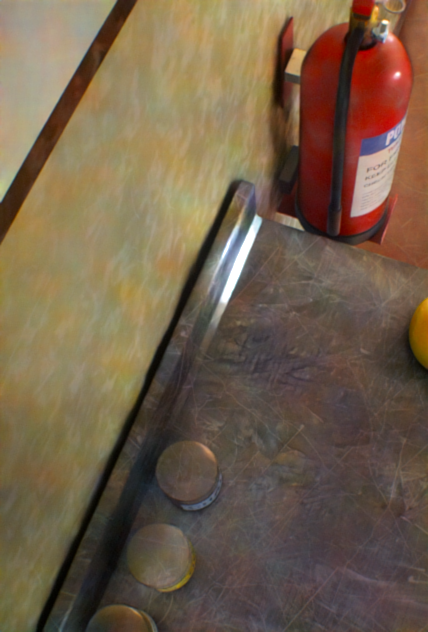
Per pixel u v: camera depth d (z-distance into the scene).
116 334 0.763
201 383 0.978
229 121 0.895
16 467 0.632
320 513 0.909
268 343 0.992
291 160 1.256
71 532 0.827
